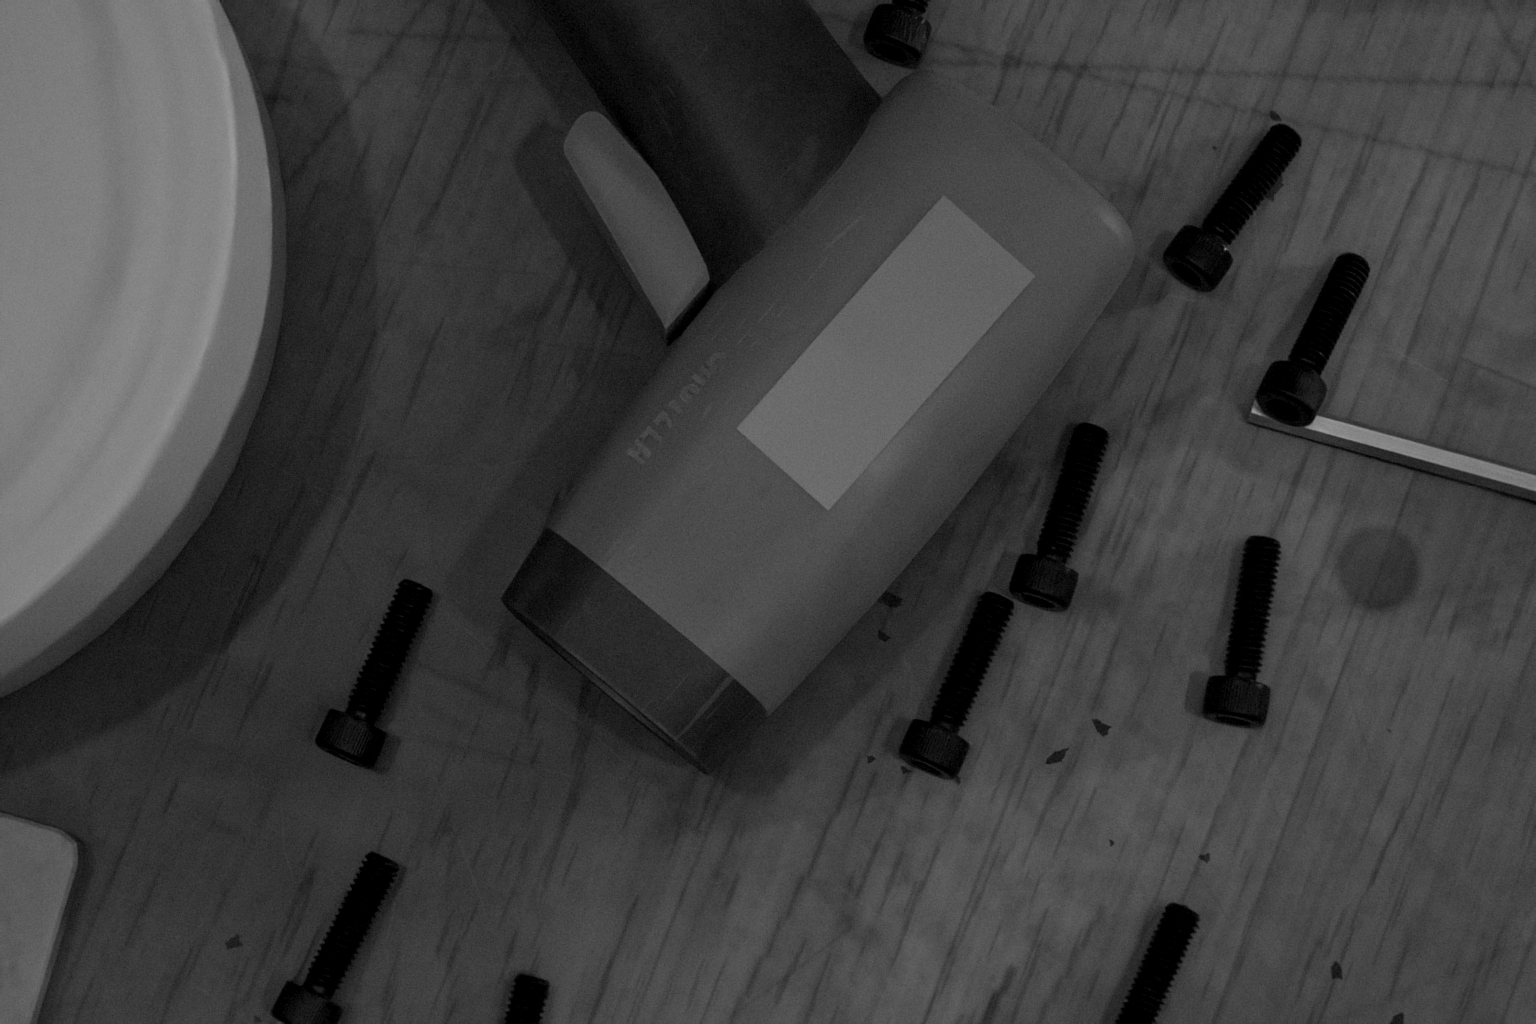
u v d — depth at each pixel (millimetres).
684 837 504
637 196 489
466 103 518
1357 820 506
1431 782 506
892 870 504
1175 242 508
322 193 516
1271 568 504
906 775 506
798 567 470
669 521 470
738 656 468
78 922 502
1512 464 508
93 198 462
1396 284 516
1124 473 512
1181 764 506
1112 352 514
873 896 504
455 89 518
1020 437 512
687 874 504
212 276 460
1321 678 508
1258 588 504
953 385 473
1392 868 505
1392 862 505
